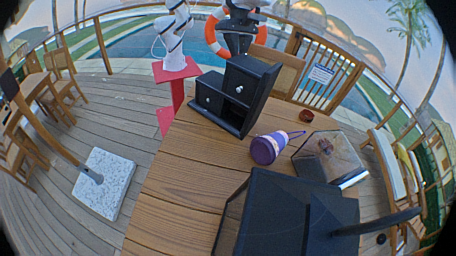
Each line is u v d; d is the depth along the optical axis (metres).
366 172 0.230
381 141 1.224
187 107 0.489
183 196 0.310
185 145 0.396
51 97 0.772
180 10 0.603
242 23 0.295
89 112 1.277
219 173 0.361
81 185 0.749
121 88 1.602
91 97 1.431
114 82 1.670
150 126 1.306
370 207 0.984
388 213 0.884
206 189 0.329
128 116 1.337
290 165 0.403
